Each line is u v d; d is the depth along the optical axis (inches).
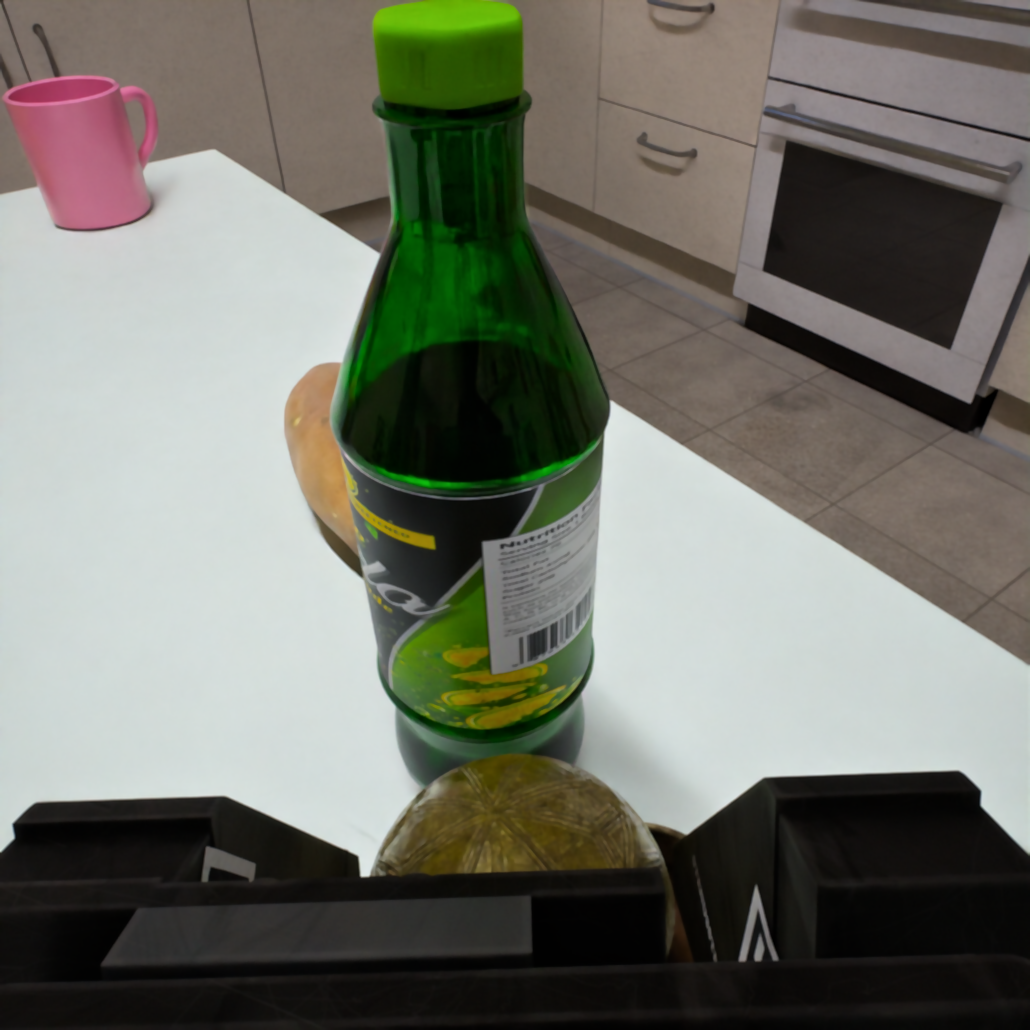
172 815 4.17
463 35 5.30
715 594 13.91
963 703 12.16
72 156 24.87
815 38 61.30
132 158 26.23
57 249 25.38
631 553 14.70
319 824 10.91
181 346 20.66
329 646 13.21
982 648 12.93
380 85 5.68
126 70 72.80
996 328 59.23
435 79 5.45
